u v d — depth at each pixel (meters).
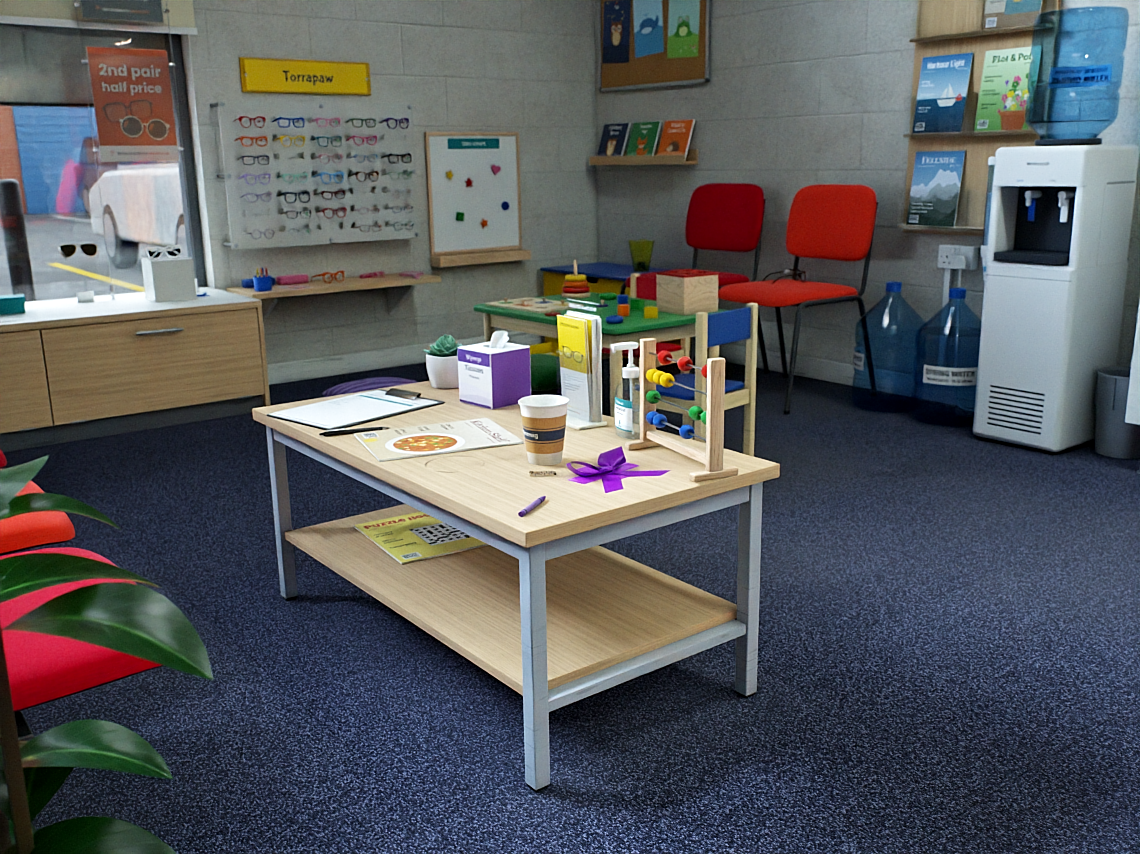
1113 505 3.014
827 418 4.043
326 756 1.815
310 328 4.904
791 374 4.095
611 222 5.700
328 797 1.699
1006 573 2.545
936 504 3.045
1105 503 3.031
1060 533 2.802
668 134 5.206
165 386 4.041
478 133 5.230
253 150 4.474
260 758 1.814
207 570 2.649
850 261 4.510
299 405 2.390
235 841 1.596
